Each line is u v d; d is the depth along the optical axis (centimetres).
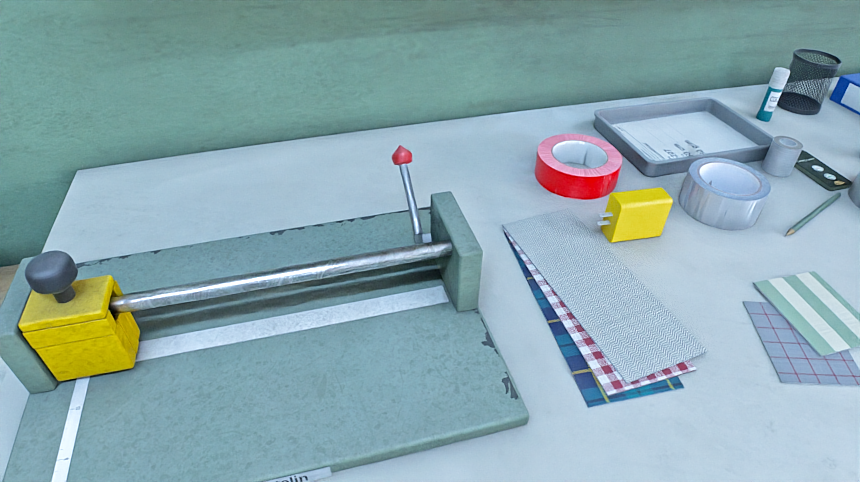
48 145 77.1
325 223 66.4
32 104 72.9
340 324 53.7
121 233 68.1
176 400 46.7
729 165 72.4
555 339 54.7
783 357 52.4
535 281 61.1
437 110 91.0
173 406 46.2
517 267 63.2
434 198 56.8
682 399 49.1
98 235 67.7
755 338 54.6
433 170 79.5
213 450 43.1
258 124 84.2
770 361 52.3
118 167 80.5
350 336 52.5
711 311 57.6
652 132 87.4
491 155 82.9
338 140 86.5
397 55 83.1
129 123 78.5
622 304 57.8
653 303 57.9
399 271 59.7
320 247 62.9
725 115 90.6
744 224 68.2
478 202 73.3
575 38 89.2
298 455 42.8
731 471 43.5
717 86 103.6
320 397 47.1
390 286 57.9
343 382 48.3
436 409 46.2
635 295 58.8
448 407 46.4
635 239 67.2
